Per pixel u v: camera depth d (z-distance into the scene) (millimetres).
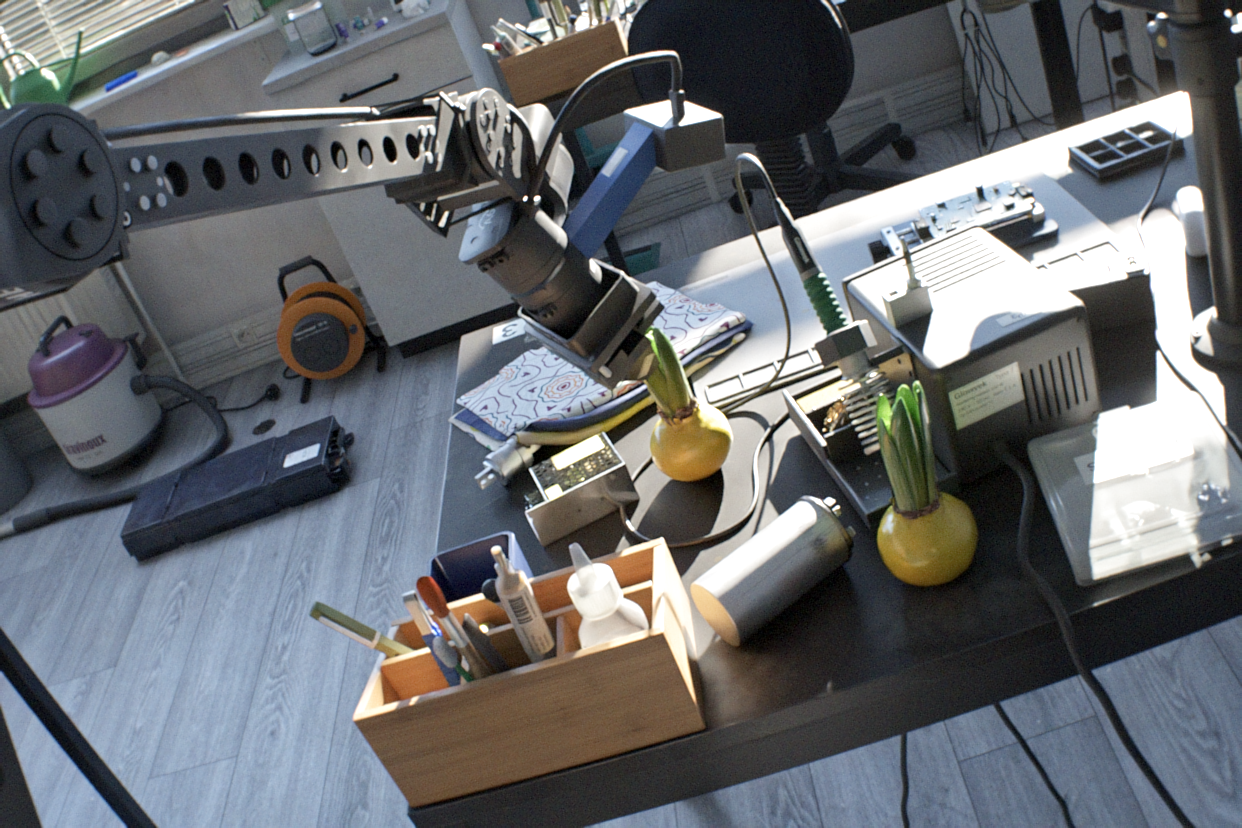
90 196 431
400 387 3078
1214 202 821
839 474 890
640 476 1017
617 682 736
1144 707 1526
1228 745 1424
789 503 919
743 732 758
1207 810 1361
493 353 1299
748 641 812
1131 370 902
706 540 913
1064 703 1584
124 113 3177
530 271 841
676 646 747
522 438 1064
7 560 3061
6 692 2517
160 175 504
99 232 433
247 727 2145
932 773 1571
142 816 1850
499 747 759
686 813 1662
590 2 2019
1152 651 1597
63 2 3013
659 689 740
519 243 829
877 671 748
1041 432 846
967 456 840
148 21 3052
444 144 749
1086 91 3087
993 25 3065
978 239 931
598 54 2001
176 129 614
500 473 1060
